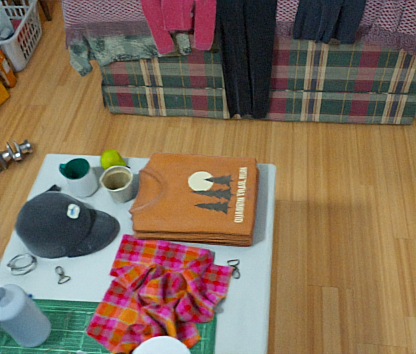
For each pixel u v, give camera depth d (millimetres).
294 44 2257
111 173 1422
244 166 1409
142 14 2207
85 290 1269
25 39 3021
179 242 1339
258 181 1431
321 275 2052
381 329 1893
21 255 1339
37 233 1266
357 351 1847
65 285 1282
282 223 2225
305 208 2267
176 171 1424
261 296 1224
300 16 2096
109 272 1286
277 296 2007
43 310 1239
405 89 2386
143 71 2500
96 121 2729
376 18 2078
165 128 2656
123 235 1359
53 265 1322
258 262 1284
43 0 3258
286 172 2408
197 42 2203
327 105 2501
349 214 2230
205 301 1178
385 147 2463
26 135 2699
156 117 2715
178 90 2560
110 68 2511
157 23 2185
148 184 1409
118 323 1189
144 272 1233
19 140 2678
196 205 1341
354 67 2319
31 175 2513
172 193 1370
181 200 1355
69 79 2975
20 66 3029
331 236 2165
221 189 1373
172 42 2244
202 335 1170
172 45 2251
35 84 2968
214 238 1296
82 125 2717
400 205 2241
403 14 2033
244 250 1309
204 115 2650
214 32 2258
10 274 1314
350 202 2270
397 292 1981
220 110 2608
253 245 1317
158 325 1139
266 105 2486
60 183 1500
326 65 2329
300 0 2065
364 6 2036
